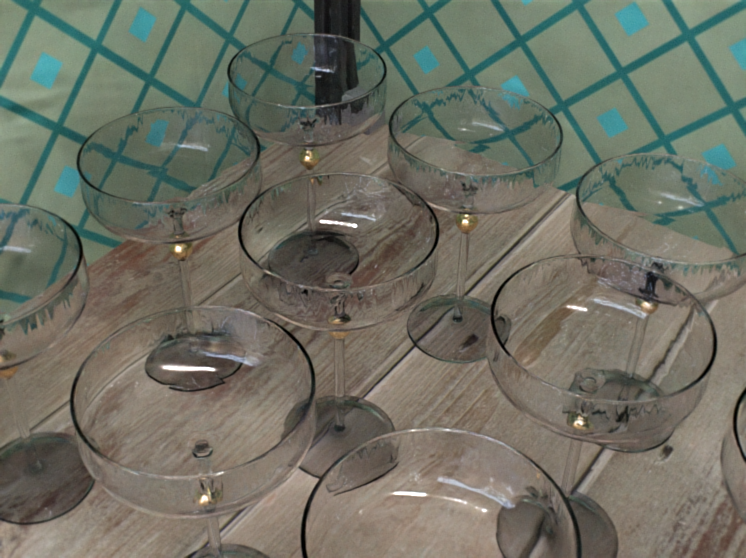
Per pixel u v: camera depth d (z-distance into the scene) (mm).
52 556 554
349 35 879
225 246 775
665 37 717
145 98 736
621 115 772
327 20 868
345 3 848
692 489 597
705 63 709
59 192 702
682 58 718
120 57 700
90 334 695
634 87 753
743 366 680
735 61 695
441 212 815
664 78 734
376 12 862
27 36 628
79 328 700
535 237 791
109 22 679
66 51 658
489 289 740
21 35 623
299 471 604
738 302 733
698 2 690
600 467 609
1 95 629
